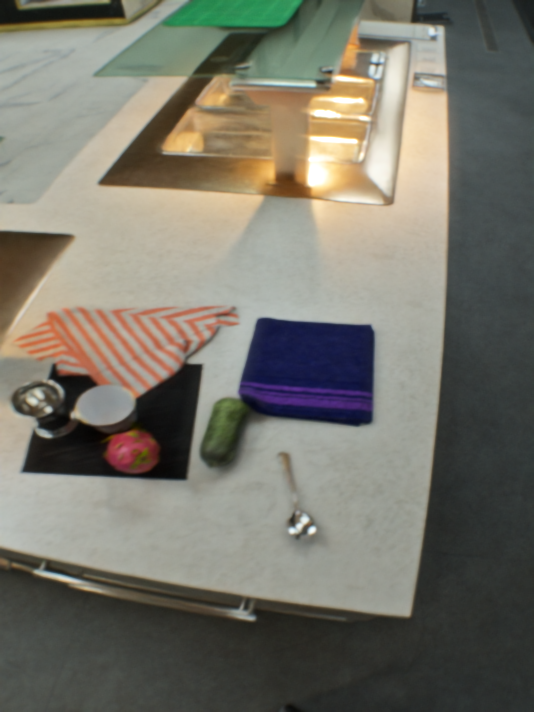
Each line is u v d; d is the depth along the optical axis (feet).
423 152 4.882
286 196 4.470
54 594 5.192
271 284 3.848
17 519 2.822
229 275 3.916
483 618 4.916
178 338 3.549
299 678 4.638
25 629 4.952
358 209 4.349
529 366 6.789
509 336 7.099
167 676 4.670
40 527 2.794
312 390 3.235
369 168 4.698
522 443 6.121
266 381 3.284
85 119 11.171
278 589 2.571
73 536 2.762
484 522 5.557
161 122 5.351
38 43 14.770
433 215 4.287
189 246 4.125
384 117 5.295
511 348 6.975
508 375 6.716
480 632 4.829
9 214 4.492
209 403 3.261
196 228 4.255
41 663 4.734
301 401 3.191
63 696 4.528
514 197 8.982
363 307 3.692
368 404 3.180
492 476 5.885
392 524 2.763
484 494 5.757
